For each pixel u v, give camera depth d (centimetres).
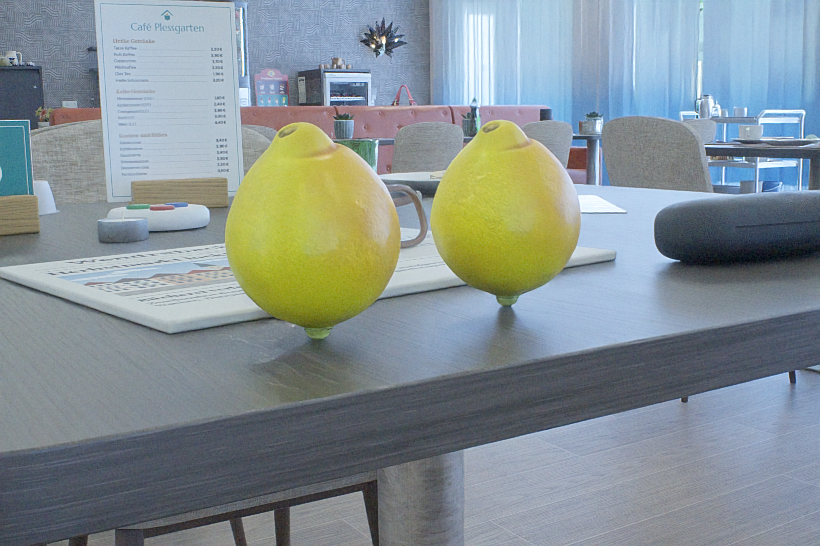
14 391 30.8
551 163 41.3
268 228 34.2
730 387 299.8
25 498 25.2
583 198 104.8
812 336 42.6
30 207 78.8
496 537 193.8
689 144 271.5
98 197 144.8
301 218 33.9
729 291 46.8
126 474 26.5
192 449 27.5
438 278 48.7
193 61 101.3
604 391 36.0
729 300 44.5
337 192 34.4
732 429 258.8
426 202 104.1
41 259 62.9
